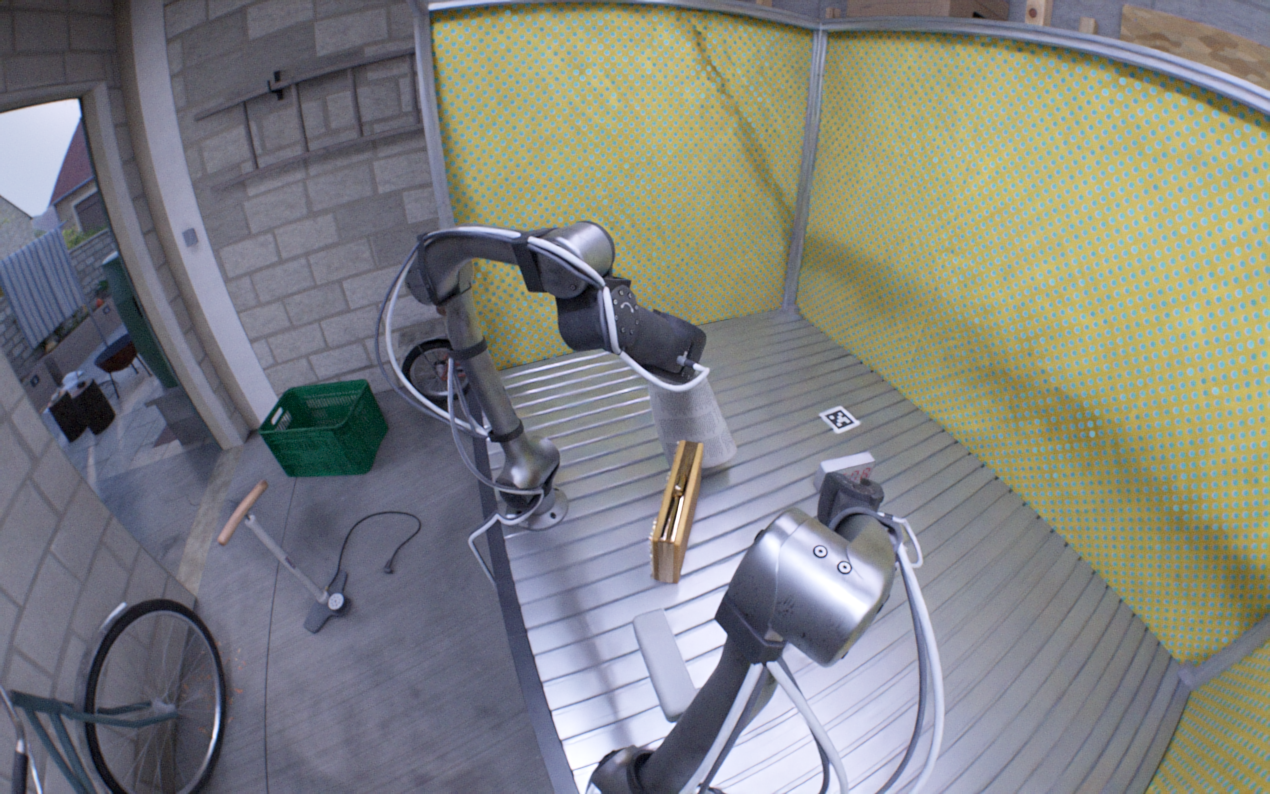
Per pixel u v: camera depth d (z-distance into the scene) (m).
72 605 0.410
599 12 0.722
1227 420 0.344
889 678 0.516
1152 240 0.423
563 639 0.576
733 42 0.866
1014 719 0.426
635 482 0.845
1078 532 0.640
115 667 0.489
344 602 1.205
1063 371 0.641
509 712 1.039
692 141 0.986
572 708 0.502
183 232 1.215
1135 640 0.461
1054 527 0.695
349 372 2.079
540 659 0.547
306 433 1.554
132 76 0.673
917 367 0.998
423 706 1.006
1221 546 0.346
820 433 0.953
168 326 1.291
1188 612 0.392
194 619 0.741
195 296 1.398
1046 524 0.709
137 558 0.793
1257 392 0.289
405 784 0.799
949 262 0.836
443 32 0.622
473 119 0.755
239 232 1.402
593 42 0.758
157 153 0.954
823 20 0.863
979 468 0.865
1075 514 0.646
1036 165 0.580
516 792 0.848
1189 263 0.371
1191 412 0.407
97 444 1.572
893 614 0.612
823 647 0.187
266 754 0.718
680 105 0.919
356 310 1.930
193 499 1.444
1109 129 0.427
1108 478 0.573
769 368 1.144
